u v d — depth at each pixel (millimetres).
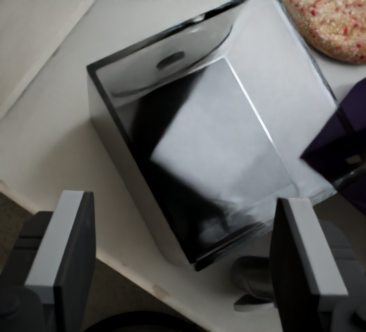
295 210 118
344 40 271
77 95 257
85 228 116
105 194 252
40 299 87
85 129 255
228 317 253
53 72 257
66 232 107
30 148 250
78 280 109
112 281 782
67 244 103
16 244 109
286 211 118
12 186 246
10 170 247
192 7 273
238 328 253
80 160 253
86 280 119
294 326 105
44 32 241
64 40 260
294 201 122
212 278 255
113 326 718
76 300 107
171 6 271
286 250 115
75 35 261
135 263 250
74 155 252
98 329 744
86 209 116
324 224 121
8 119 250
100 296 776
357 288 101
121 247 250
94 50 261
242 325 254
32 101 253
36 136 251
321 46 274
